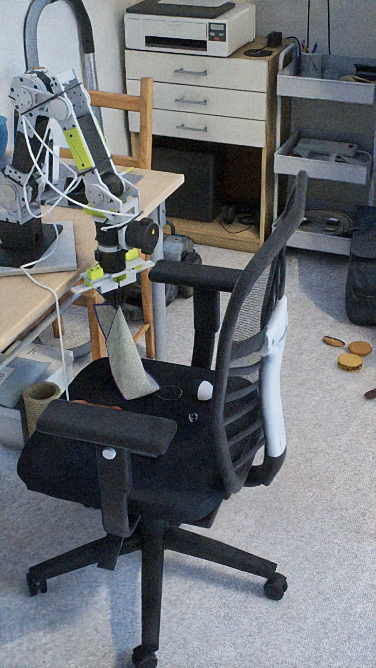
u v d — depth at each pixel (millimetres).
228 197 3876
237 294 1383
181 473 1755
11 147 2821
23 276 1893
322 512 2313
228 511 2323
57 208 2201
